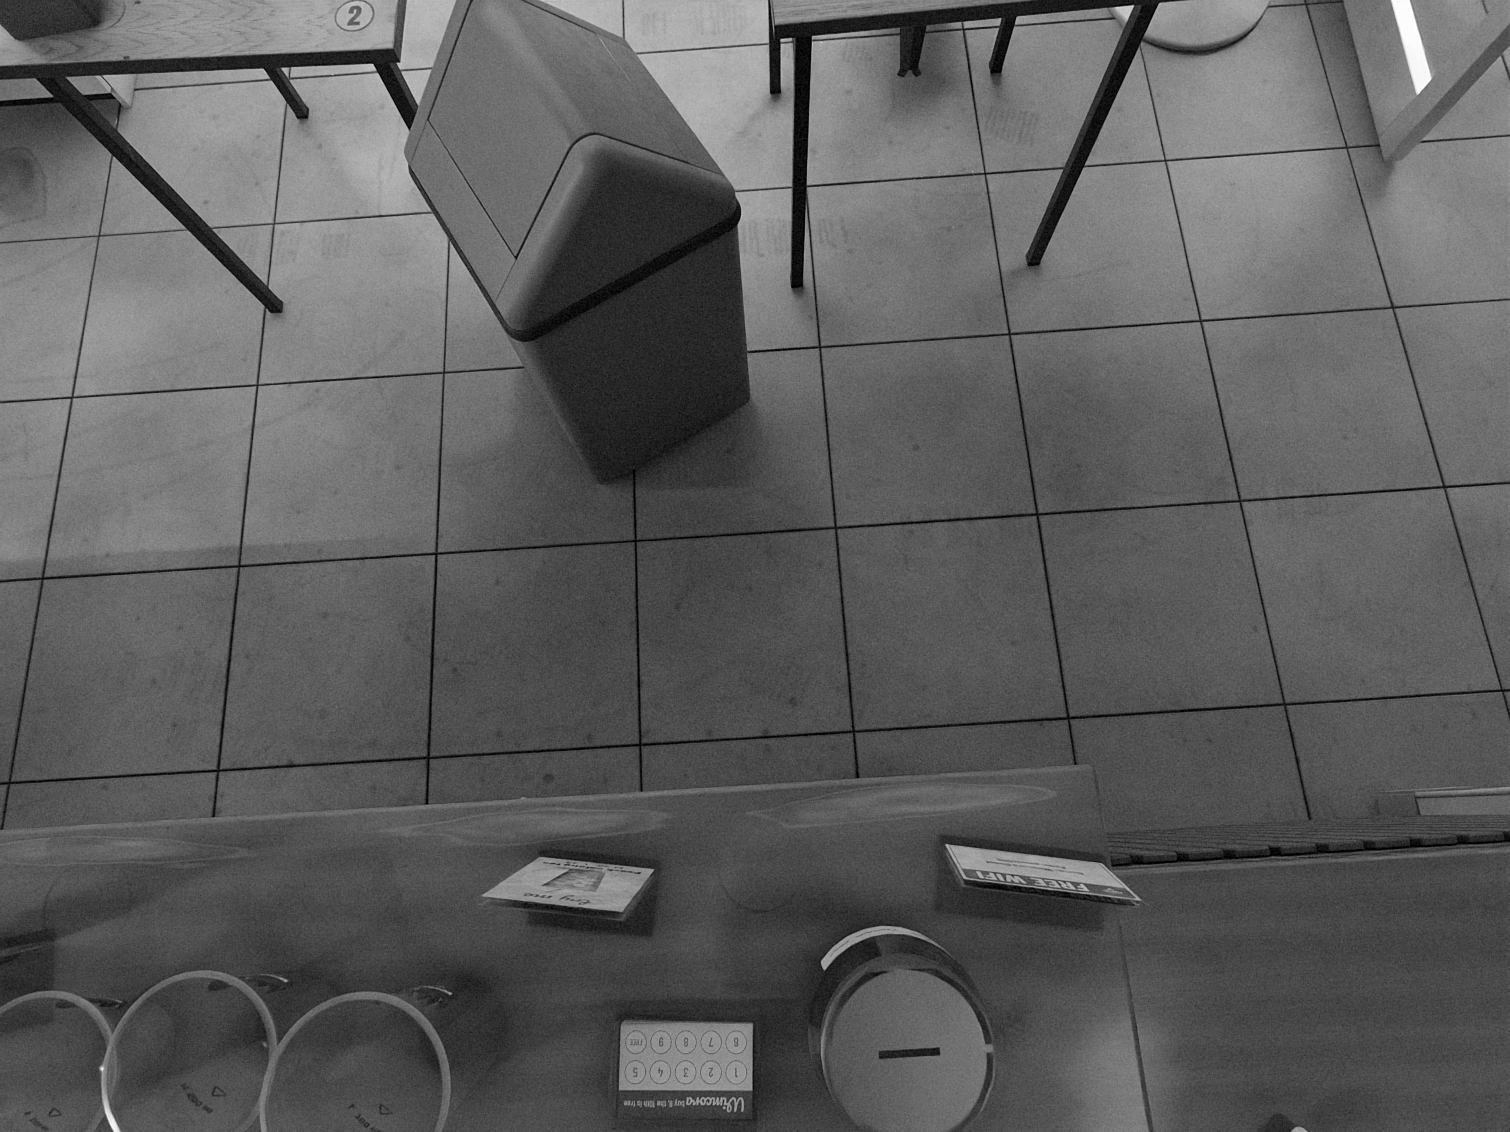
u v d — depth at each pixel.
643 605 1.800
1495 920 0.774
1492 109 2.058
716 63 2.163
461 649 1.787
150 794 1.727
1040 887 0.551
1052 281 1.972
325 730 1.751
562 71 1.142
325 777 1.726
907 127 2.095
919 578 1.798
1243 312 1.937
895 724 1.721
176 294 2.032
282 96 2.176
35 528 1.886
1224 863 0.816
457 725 1.746
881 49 2.159
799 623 1.780
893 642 1.764
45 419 1.956
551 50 1.160
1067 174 1.706
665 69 2.163
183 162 2.132
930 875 0.629
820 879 0.631
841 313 1.968
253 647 1.801
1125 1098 0.588
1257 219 1.999
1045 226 1.853
